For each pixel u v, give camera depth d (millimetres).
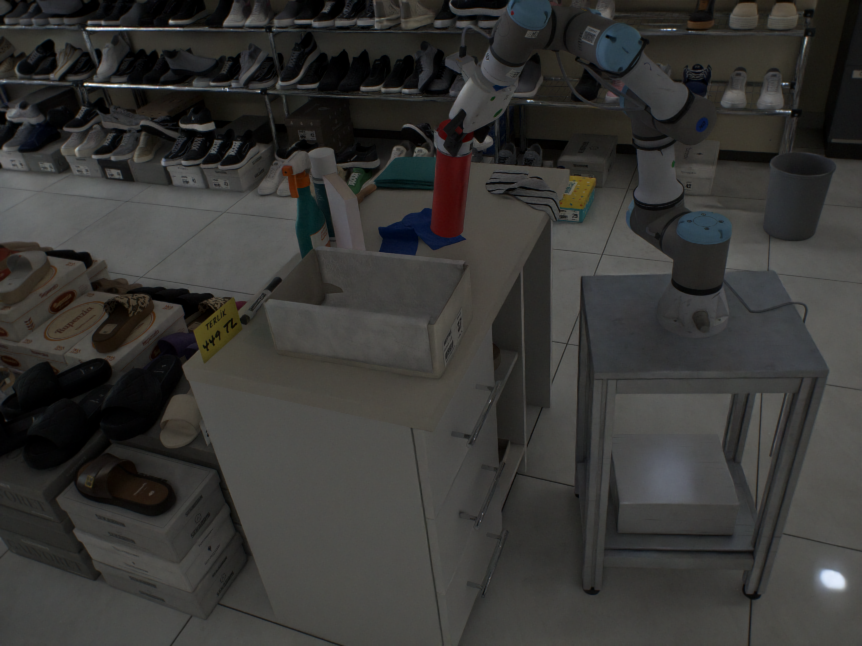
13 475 1668
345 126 3949
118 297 2116
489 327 1294
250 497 1407
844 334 2333
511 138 3646
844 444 1959
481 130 1321
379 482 1224
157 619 1711
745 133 3339
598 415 1341
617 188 3323
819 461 1919
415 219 1582
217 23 3680
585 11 1089
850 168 3276
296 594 1565
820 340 2320
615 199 3237
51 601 1779
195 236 3314
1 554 1913
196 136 3730
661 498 1553
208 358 1237
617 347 1334
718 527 1568
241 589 1758
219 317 1241
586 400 1698
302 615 1612
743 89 2936
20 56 4490
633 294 1468
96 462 1610
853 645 1512
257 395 1212
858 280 2568
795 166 2842
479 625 1625
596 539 1555
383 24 3329
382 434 1148
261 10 3626
